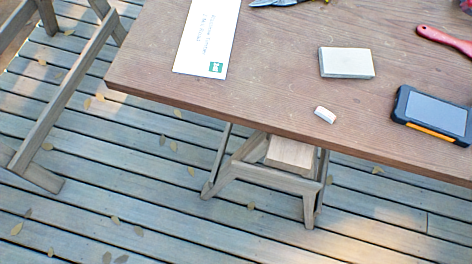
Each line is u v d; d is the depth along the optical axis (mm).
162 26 721
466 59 719
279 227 1313
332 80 681
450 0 793
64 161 1389
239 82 669
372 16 760
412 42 733
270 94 660
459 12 777
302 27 737
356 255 1281
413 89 659
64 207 1309
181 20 731
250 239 1289
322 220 1331
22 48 1620
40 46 1630
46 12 1503
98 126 1462
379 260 1277
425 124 627
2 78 1544
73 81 1272
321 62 687
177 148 1435
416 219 1350
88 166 1385
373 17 759
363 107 657
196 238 1282
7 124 1448
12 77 1548
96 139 1439
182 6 748
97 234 1272
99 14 1373
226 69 676
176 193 1353
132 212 1313
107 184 1356
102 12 1369
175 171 1391
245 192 1366
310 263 1261
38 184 1230
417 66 705
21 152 1116
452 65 710
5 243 1247
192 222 1306
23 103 1494
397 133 636
